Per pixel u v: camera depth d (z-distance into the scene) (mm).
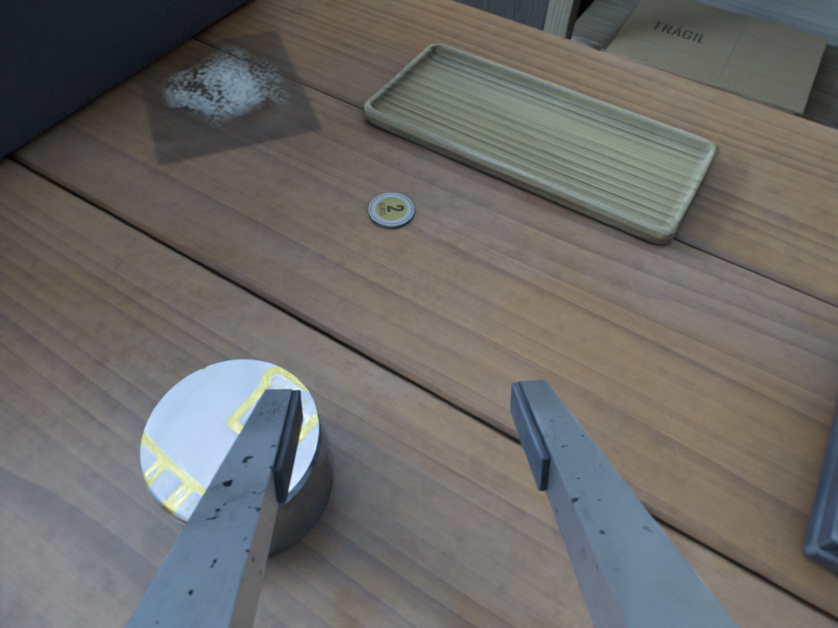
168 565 100
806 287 316
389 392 275
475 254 324
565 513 119
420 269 317
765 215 345
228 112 389
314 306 302
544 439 133
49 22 341
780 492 252
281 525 212
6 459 253
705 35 1648
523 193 352
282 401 148
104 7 365
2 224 329
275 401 148
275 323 295
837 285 317
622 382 281
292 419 142
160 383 275
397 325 296
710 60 1579
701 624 89
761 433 267
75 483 248
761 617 224
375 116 374
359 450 259
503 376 281
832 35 1738
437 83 405
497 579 230
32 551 232
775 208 349
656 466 257
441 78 408
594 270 319
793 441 265
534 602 226
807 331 299
